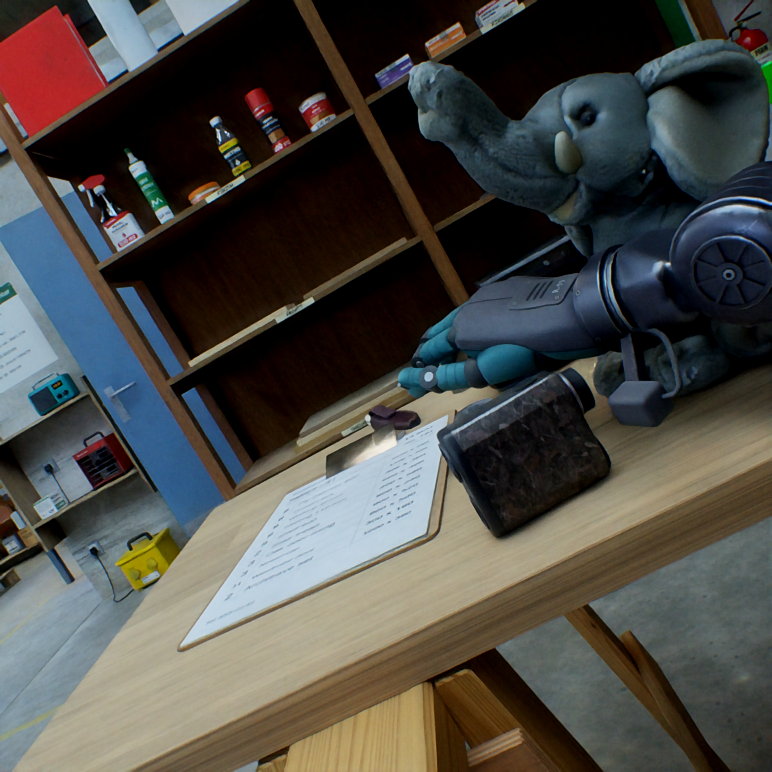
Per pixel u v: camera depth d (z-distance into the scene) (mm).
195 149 2370
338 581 490
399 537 492
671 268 366
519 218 2357
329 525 610
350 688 378
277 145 2089
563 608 362
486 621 366
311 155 2205
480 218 2363
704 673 1234
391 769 323
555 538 382
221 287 2456
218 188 2137
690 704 1187
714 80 459
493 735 378
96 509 4212
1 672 3993
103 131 2247
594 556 356
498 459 401
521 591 362
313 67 2299
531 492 405
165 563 3976
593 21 2228
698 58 443
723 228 331
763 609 1301
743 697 1143
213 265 2443
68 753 463
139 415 3717
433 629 368
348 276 2079
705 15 1895
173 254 2443
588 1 2217
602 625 960
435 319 2437
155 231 2084
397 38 2269
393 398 2169
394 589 430
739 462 353
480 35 1932
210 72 2265
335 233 2399
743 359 457
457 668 377
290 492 820
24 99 2152
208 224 2352
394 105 2172
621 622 1484
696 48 444
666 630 1388
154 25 3665
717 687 1190
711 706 1160
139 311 3706
